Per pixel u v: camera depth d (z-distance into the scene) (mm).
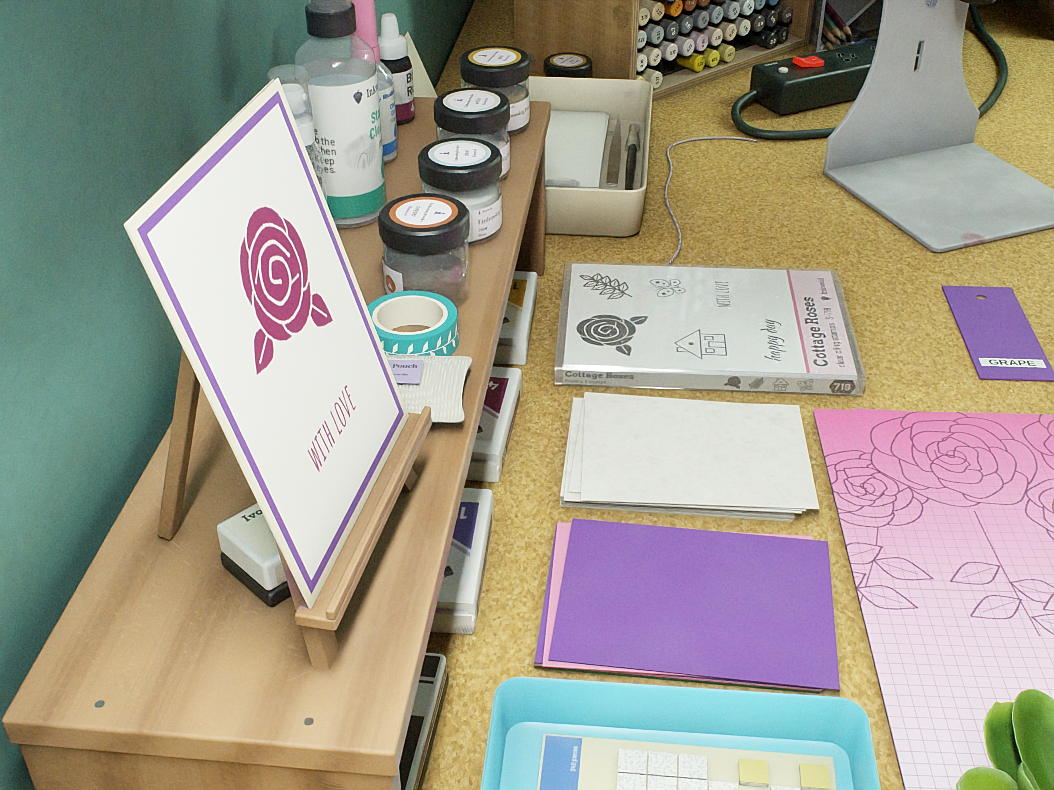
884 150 1033
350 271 455
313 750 395
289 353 407
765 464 697
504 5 1389
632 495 676
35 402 443
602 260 909
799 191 1001
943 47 999
